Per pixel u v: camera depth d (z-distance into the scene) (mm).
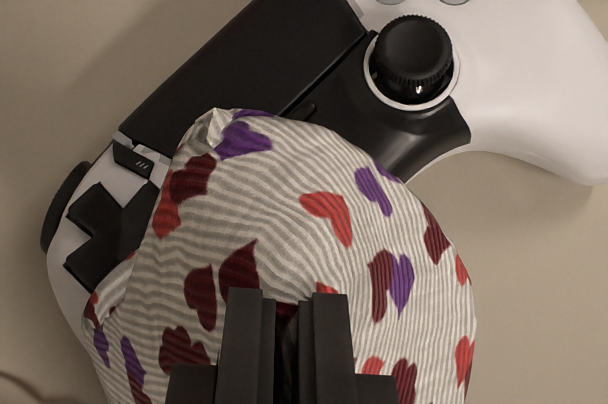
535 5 336
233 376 160
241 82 328
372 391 176
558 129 335
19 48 379
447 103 323
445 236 249
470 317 256
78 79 377
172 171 220
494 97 330
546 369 357
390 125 324
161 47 380
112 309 295
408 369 236
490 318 360
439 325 244
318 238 200
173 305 218
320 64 329
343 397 156
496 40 333
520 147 341
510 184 371
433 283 240
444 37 315
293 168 213
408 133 324
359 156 229
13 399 352
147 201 316
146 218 315
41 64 378
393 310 223
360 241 211
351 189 218
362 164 228
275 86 328
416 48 316
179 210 215
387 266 220
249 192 208
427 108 323
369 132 324
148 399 245
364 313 210
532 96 332
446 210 368
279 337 184
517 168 372
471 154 373
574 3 340
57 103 375
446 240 248
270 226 201
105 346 258
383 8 334
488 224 367
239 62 330
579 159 342
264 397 157
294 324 188
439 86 327
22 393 352
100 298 291
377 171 232
